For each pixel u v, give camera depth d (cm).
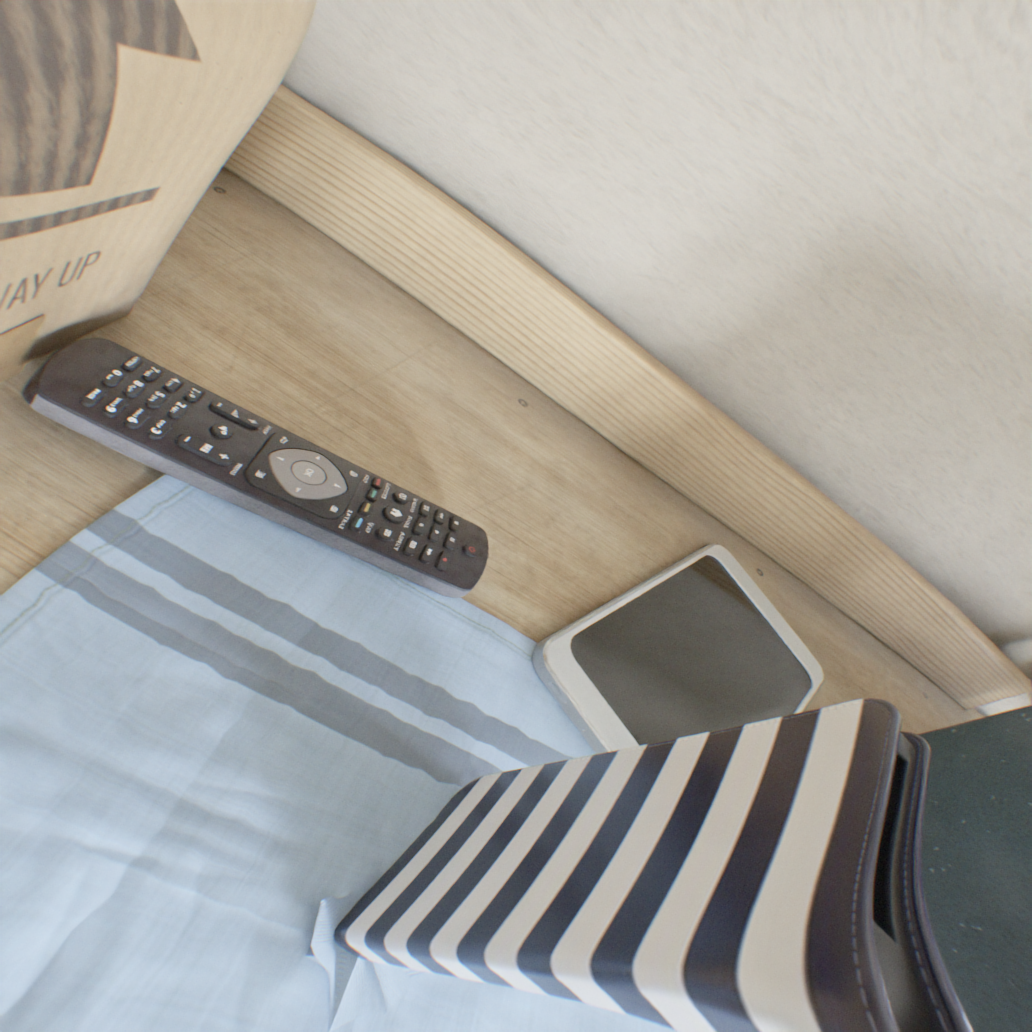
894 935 10.3
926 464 47.2
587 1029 22.0
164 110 16.6
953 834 33.5
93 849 16.7
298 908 18.9
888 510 51.0
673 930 11.7
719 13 30.4
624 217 39.6
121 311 27.2
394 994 18.7
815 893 10.7
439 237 39.6
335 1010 17.5
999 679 57.2
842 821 12.2
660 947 11.5
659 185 37.7
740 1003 9.9
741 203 37.3
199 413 25.2
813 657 46.2
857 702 15.8
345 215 39.8
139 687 20.4
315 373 33.6
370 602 27.5
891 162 33.2
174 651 21.7
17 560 20.2
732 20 30.5
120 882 16.6
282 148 37.2
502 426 41.0
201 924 17.1
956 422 44.1
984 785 34.4
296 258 38.1
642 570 41.2
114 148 16.3
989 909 30.6
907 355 41.6
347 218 40.0
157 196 20.5
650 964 11.2
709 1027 10.6
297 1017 17.4
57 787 17.1
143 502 24.1
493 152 38.4
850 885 10.4
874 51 30.2
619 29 31.6
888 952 10.0
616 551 40.7
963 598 55.8
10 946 15.3
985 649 54.7
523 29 32.6
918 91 30.8
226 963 17.0
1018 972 29.4
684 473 48.5
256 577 25.1
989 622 57.1
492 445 39.3
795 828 12.8
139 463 25.0
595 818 17.8
